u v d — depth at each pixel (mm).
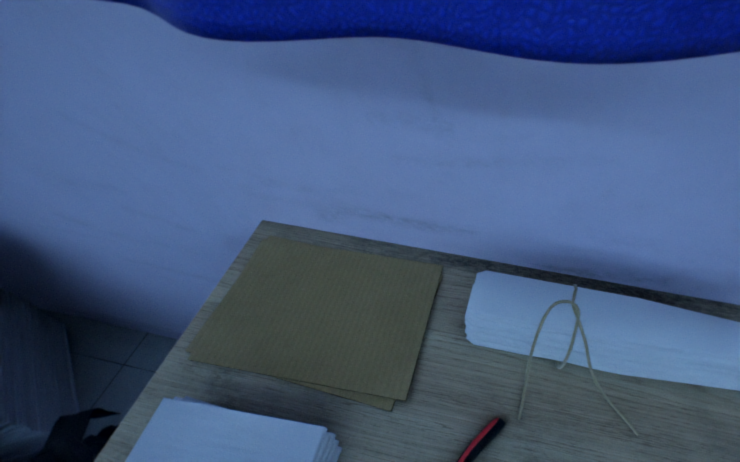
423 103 365
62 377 1196
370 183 472
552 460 404
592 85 317
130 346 1312
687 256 456
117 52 394
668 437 417
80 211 701
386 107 377
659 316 409
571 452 409
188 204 602
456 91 348
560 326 403
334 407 434
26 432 990
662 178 375
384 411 432
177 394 443
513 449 410
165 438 362
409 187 463
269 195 537
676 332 399
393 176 453
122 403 1207
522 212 456
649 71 299
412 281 519
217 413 375
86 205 677
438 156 414
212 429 367
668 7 168
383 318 488
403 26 208
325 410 433
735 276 466
